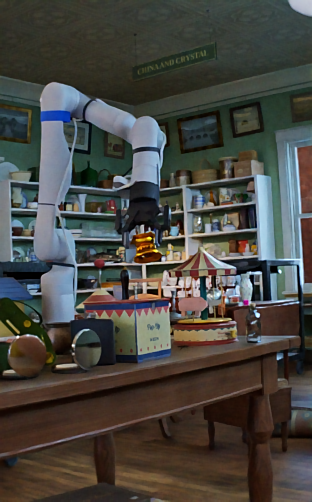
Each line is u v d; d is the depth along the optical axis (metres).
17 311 1.397
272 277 7.294
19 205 6.832
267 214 7.301
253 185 7.311
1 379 1.247
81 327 1.433
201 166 8.013
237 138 7.694
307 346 6.621
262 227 7.202
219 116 7.791
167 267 8.324
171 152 8.300
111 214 7.848
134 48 6.336
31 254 6.968
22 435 1.181
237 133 7.672
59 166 1.932
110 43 6.159
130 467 3.338
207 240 7.951
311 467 3.123
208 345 1.750
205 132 7.936
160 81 7.494
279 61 6.873
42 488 2.998
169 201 8.314
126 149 8.557
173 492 2.887
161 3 5.256
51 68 6.801
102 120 1.868
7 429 1.157
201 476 3.116
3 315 1.392
